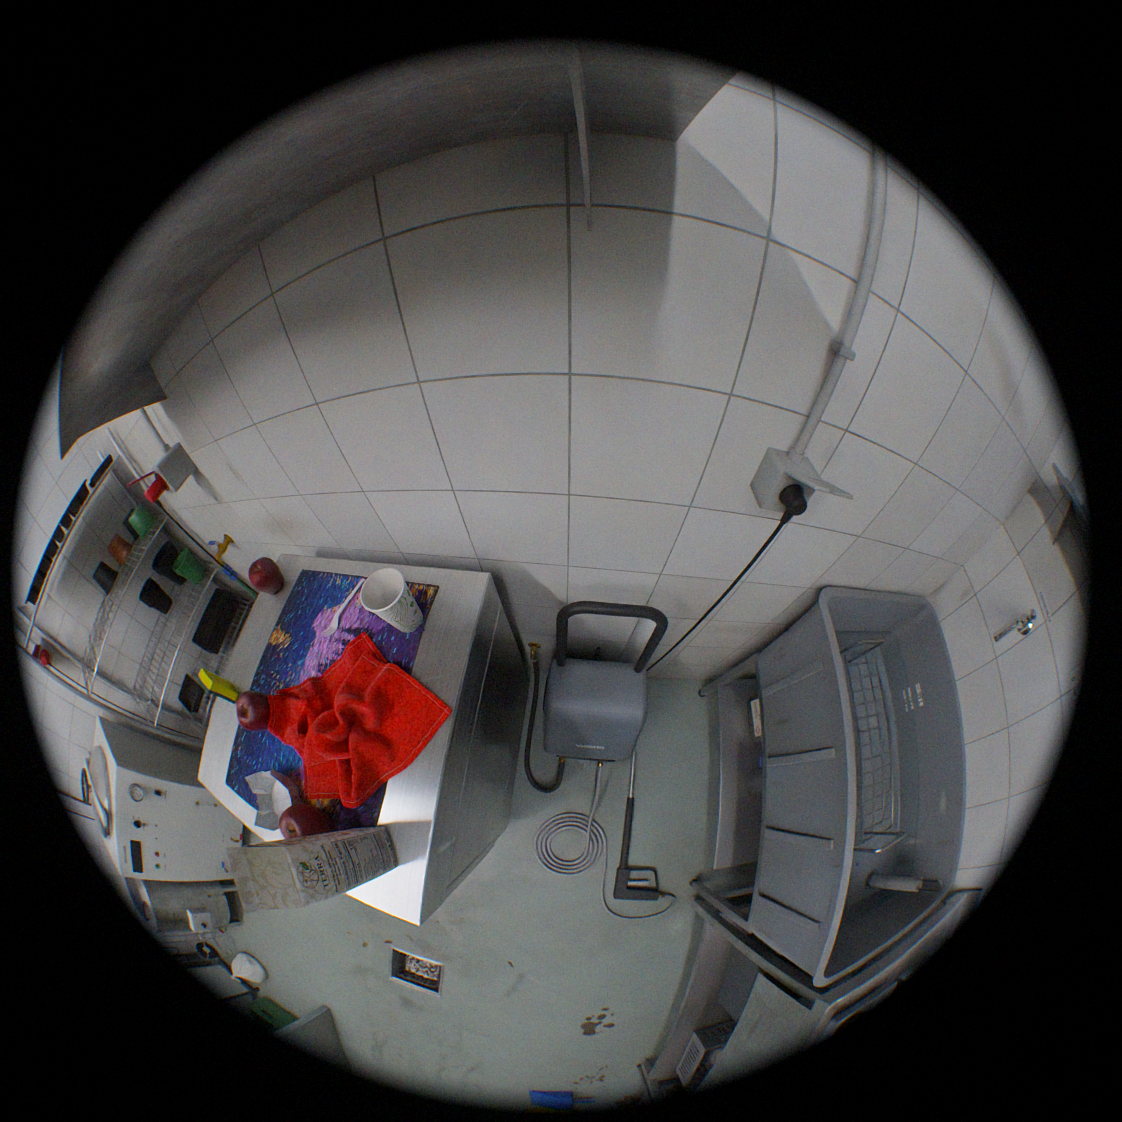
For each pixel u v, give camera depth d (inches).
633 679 29.12
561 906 29.65
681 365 11.38
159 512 26.07
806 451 13.18
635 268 8.14
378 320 10.35
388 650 19.39
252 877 4.00
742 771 33.77
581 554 24.26
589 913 28.69
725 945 17.92
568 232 7.18
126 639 20.74
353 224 5.87
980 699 9.34
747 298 7.94
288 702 16.01
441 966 21.10
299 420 15.10
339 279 8.12
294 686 17.22
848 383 9.12
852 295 5.58
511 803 39.77
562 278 8.92
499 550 25.15
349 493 20.99
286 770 13.97
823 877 10.20
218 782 12.01
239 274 5.65
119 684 16.99
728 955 16.54
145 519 21.14
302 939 17.60
